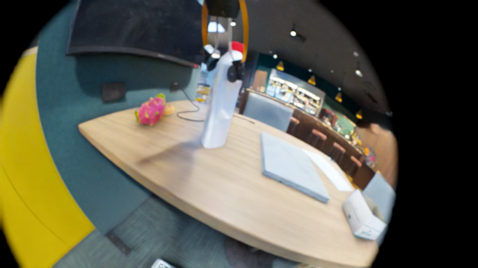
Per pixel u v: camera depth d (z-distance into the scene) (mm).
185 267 624
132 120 415
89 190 489
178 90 806
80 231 546
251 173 261
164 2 256
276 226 156
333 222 153
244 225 156
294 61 2901
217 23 127
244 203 190
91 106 366
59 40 104
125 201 776
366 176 1373
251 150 358
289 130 2750
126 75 435
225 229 165
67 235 445
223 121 289
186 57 610
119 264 538
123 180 699
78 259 440
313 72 2780
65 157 334
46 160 299
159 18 312
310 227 150
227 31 2626
